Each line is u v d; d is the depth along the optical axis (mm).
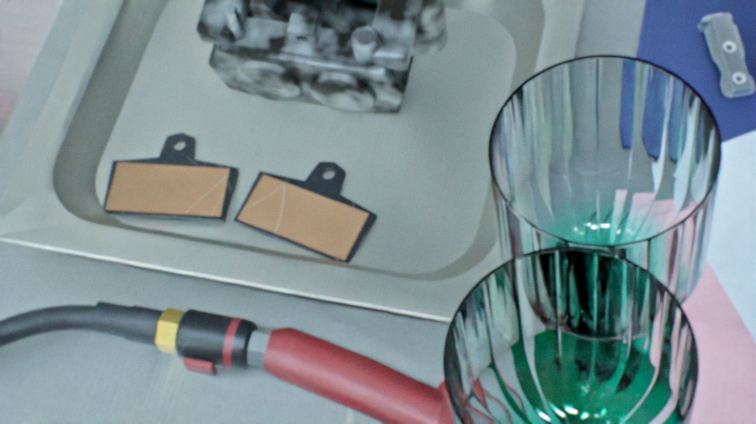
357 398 600
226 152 698
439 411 592
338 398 605
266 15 727
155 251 639
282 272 627
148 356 643
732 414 600
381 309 645
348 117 704
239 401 626
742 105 684
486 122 694
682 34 712
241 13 675
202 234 671
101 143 702
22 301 665
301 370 608
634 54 714
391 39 654
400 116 701
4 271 676
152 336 626
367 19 719
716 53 692
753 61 699
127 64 725
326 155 692
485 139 688
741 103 685
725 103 686
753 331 620
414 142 691
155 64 734
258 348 616
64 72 704
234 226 673
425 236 660
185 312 626
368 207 673
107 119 707
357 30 652
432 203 670
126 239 644
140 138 708
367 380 601
